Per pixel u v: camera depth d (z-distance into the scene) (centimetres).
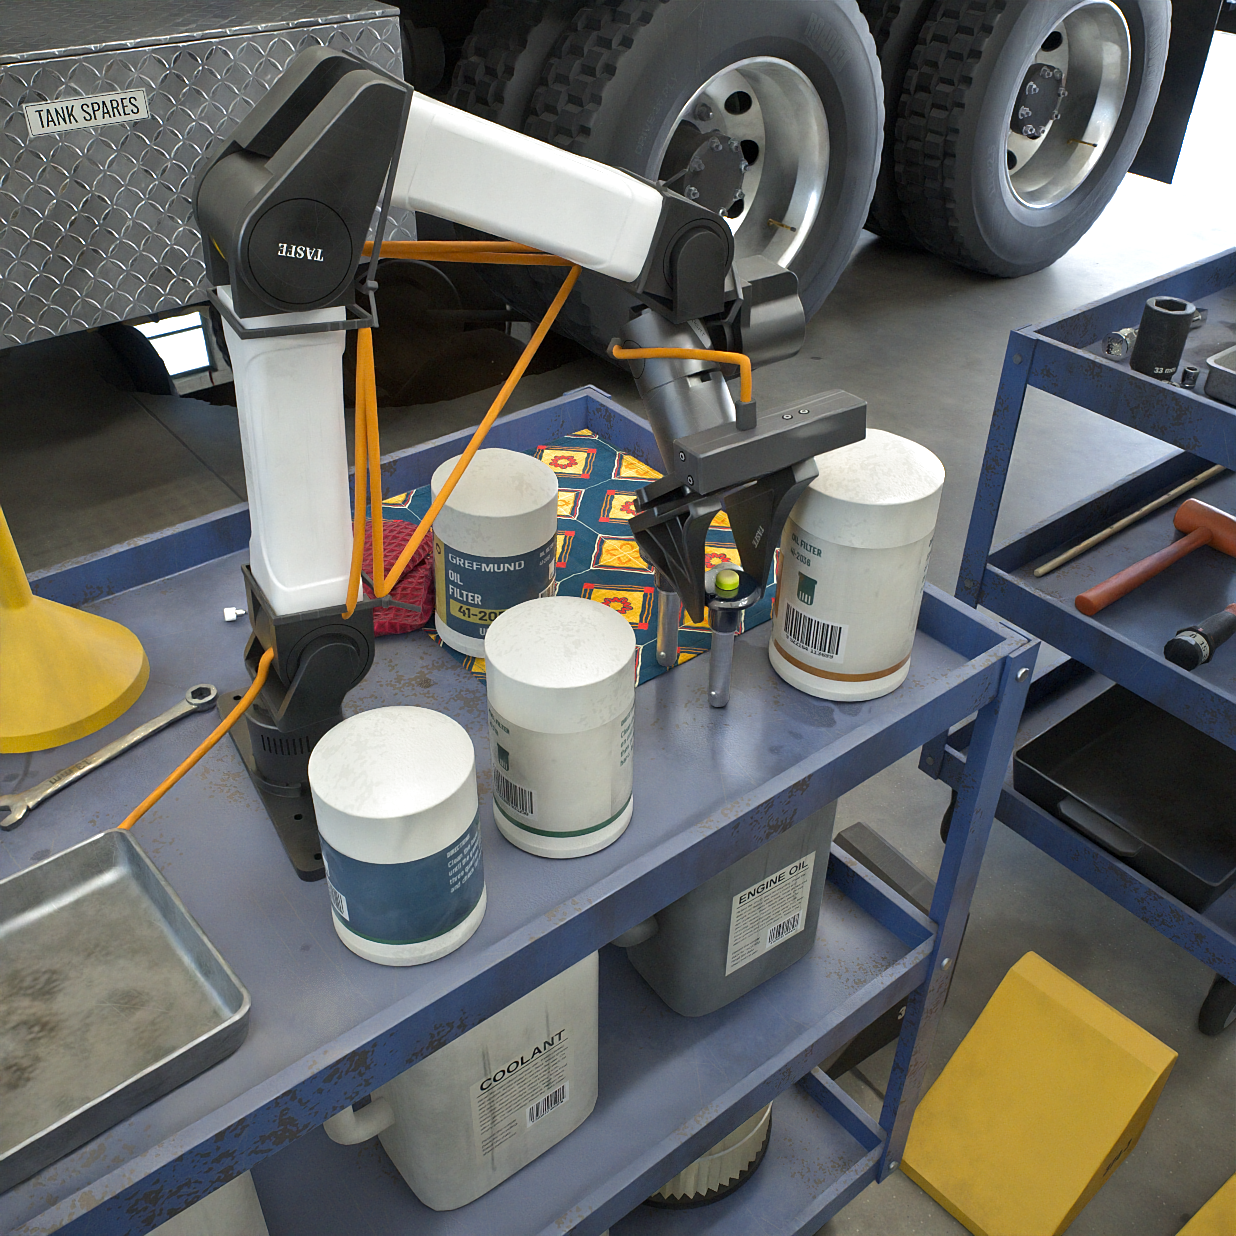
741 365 71.6
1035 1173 143.9
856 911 120.9
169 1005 70.0
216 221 63.5
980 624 95.4
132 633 96.3
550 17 285.2
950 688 88.9
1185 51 408.7
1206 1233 135.5
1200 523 177.6
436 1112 87.5
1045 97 379.1
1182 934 160.5
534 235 70.9
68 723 87.8
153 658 96.3
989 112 347.1
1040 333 148.1
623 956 116.0
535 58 286.9
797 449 74.8
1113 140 395.7
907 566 86.8
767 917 107.2
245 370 67.2
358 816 65.7
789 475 80.4
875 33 361.4
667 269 75.6
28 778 85.3
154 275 223.7
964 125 346.1
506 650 73.2
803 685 93.5
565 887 78.2
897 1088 130.3
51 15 217.9
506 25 289.7
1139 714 198.0
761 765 87.6
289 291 63.1
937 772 185.4
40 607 89.0
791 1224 126.3
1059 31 386.3
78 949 73.0
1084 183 397.3
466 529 89.1
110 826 81.8
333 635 77.4
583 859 80.1
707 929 103.1
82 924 74.5
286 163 60.4
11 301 210.4
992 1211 144.3
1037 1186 143.2
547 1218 95.6
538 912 76.5
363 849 67.2
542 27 285.3
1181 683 146.8
